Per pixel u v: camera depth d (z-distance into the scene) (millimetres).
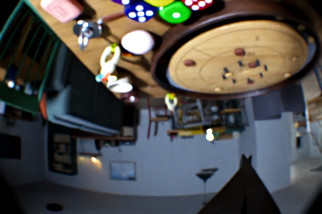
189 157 4274
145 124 4541
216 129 3130
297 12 229
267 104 2056
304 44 326
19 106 519
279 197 2402
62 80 1103
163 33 394
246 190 67
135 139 4158
